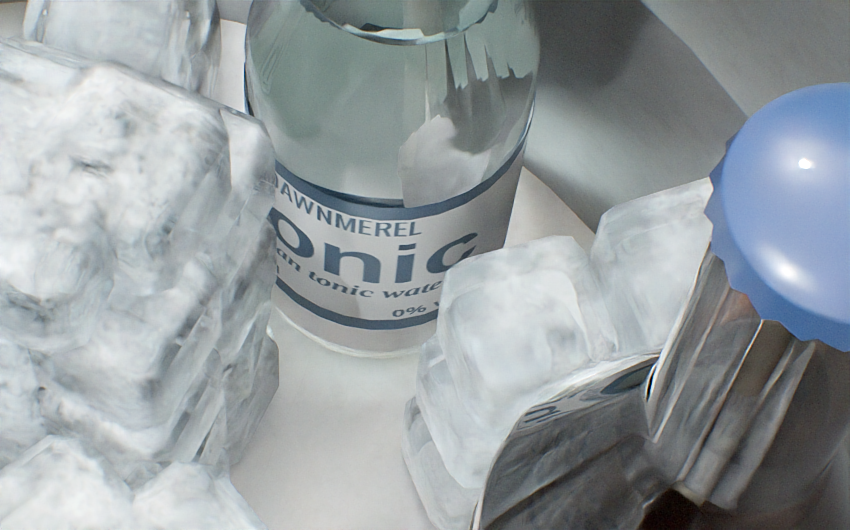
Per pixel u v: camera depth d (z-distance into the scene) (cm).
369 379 44.3
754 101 38.6
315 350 44.5
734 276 20.9
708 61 39.5
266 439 43.6
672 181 42.4
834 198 20.7
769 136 21.0
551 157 45.7
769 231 20.5
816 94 21.3
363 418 43.9
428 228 38.7
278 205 39.6
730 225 20.7
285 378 44.2
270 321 44.8
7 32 47.6
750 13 37.4
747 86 38.6
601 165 44.4
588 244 46.0
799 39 36.4
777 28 36.9
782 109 21.2
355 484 43.2
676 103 40.9
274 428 43.7
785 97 21.4
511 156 38.3
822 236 20.5
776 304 20.6
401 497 43.2
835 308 20.3
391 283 40.6
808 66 36.5
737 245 20.7
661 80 40.9
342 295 41.3
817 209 20.7
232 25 48.0
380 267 39.9
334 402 44.0
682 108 40.8
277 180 38.7
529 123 38.7
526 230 46.1
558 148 45.3
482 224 39.9
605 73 42.3
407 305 41.7
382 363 44.5
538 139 45.7
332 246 39.5
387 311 41.8
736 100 39.4
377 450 43.6
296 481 43.2
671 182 42.4
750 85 38.5
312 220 39.0
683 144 41.4
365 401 44.1
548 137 45.3
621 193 44.3
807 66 36.5
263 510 42.9
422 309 42.0
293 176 37.9
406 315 42.1
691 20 39.1
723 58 38.8
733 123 39.7
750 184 20.8
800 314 20.5
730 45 38.4
